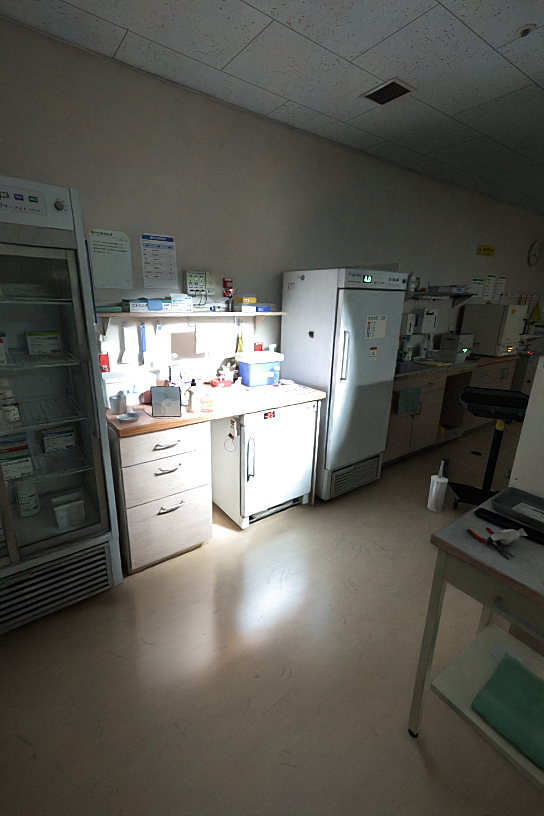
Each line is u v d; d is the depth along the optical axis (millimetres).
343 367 2379
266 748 1253
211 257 2381
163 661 1530
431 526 2470
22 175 1748
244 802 1125
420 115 2317
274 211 2568
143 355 2244
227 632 1663
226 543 2249
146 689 1425
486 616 1480
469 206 3911
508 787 1182
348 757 1236
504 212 4347
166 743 1261
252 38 1666
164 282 2244
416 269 3658
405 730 1316
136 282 2151
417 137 2625
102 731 1293
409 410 3083
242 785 1162
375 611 1793
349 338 2276
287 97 2134
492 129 2500
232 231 2422
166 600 1827
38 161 1769
